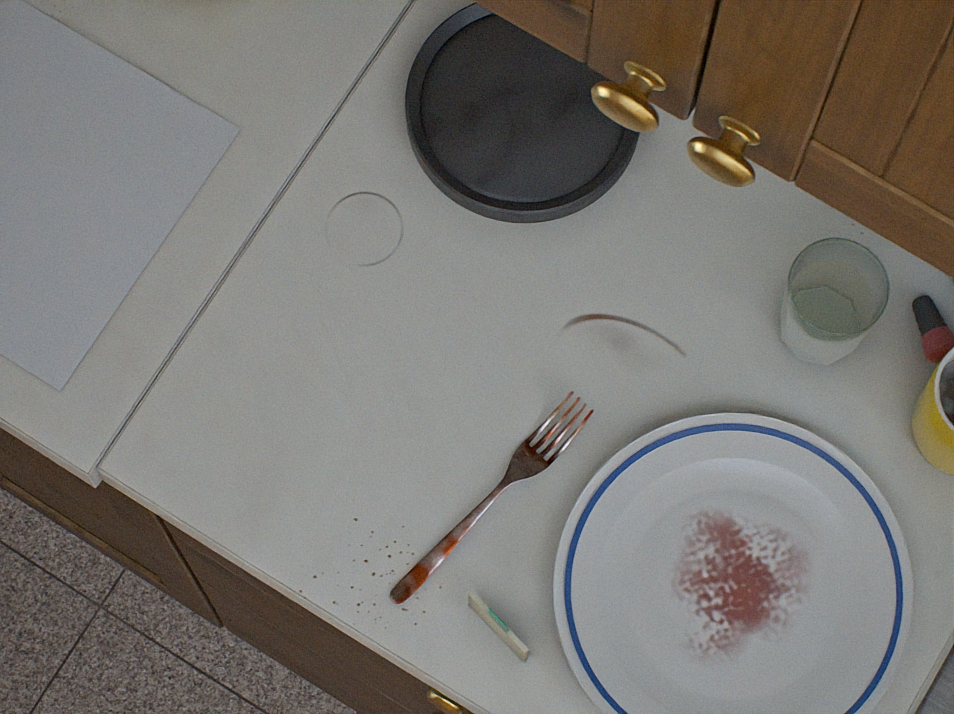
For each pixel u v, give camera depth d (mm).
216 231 1718
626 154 1713
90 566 2559
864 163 1125
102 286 1704
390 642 1630
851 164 1133
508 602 1639
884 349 1694
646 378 1687
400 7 1772
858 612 1623
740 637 1623
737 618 1626
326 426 1675
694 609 1628
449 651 1628
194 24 1767
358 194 1727
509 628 1633
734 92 1135
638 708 1598
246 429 1675
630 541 1641
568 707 1617
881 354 1692
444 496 1661
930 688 1622
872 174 1131
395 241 1717
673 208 1725
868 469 1667
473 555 1648
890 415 1679
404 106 1748
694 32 1101
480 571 1645
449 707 1711
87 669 2525
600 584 1627
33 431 1673
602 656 1609
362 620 1634
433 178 1716
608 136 1724
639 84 1171
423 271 1710
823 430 1676
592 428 1676
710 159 1154
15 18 1767
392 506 1658
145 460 1668
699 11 1078
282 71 1756
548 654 1628
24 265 1708
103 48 1759
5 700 2514
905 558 1625
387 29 1766
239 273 1709
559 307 1702
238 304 1702
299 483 1663
